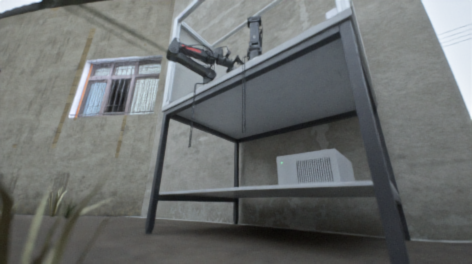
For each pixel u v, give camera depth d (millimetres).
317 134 1627
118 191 3121
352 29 718
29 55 4450
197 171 2401
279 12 2290
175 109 1347
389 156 1306
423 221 1132
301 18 2069
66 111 3783
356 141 1443
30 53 4468
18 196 3309
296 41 832
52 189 3274
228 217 1938
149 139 3366
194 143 2589
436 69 1282
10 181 3424
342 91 1174
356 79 647
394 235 492
